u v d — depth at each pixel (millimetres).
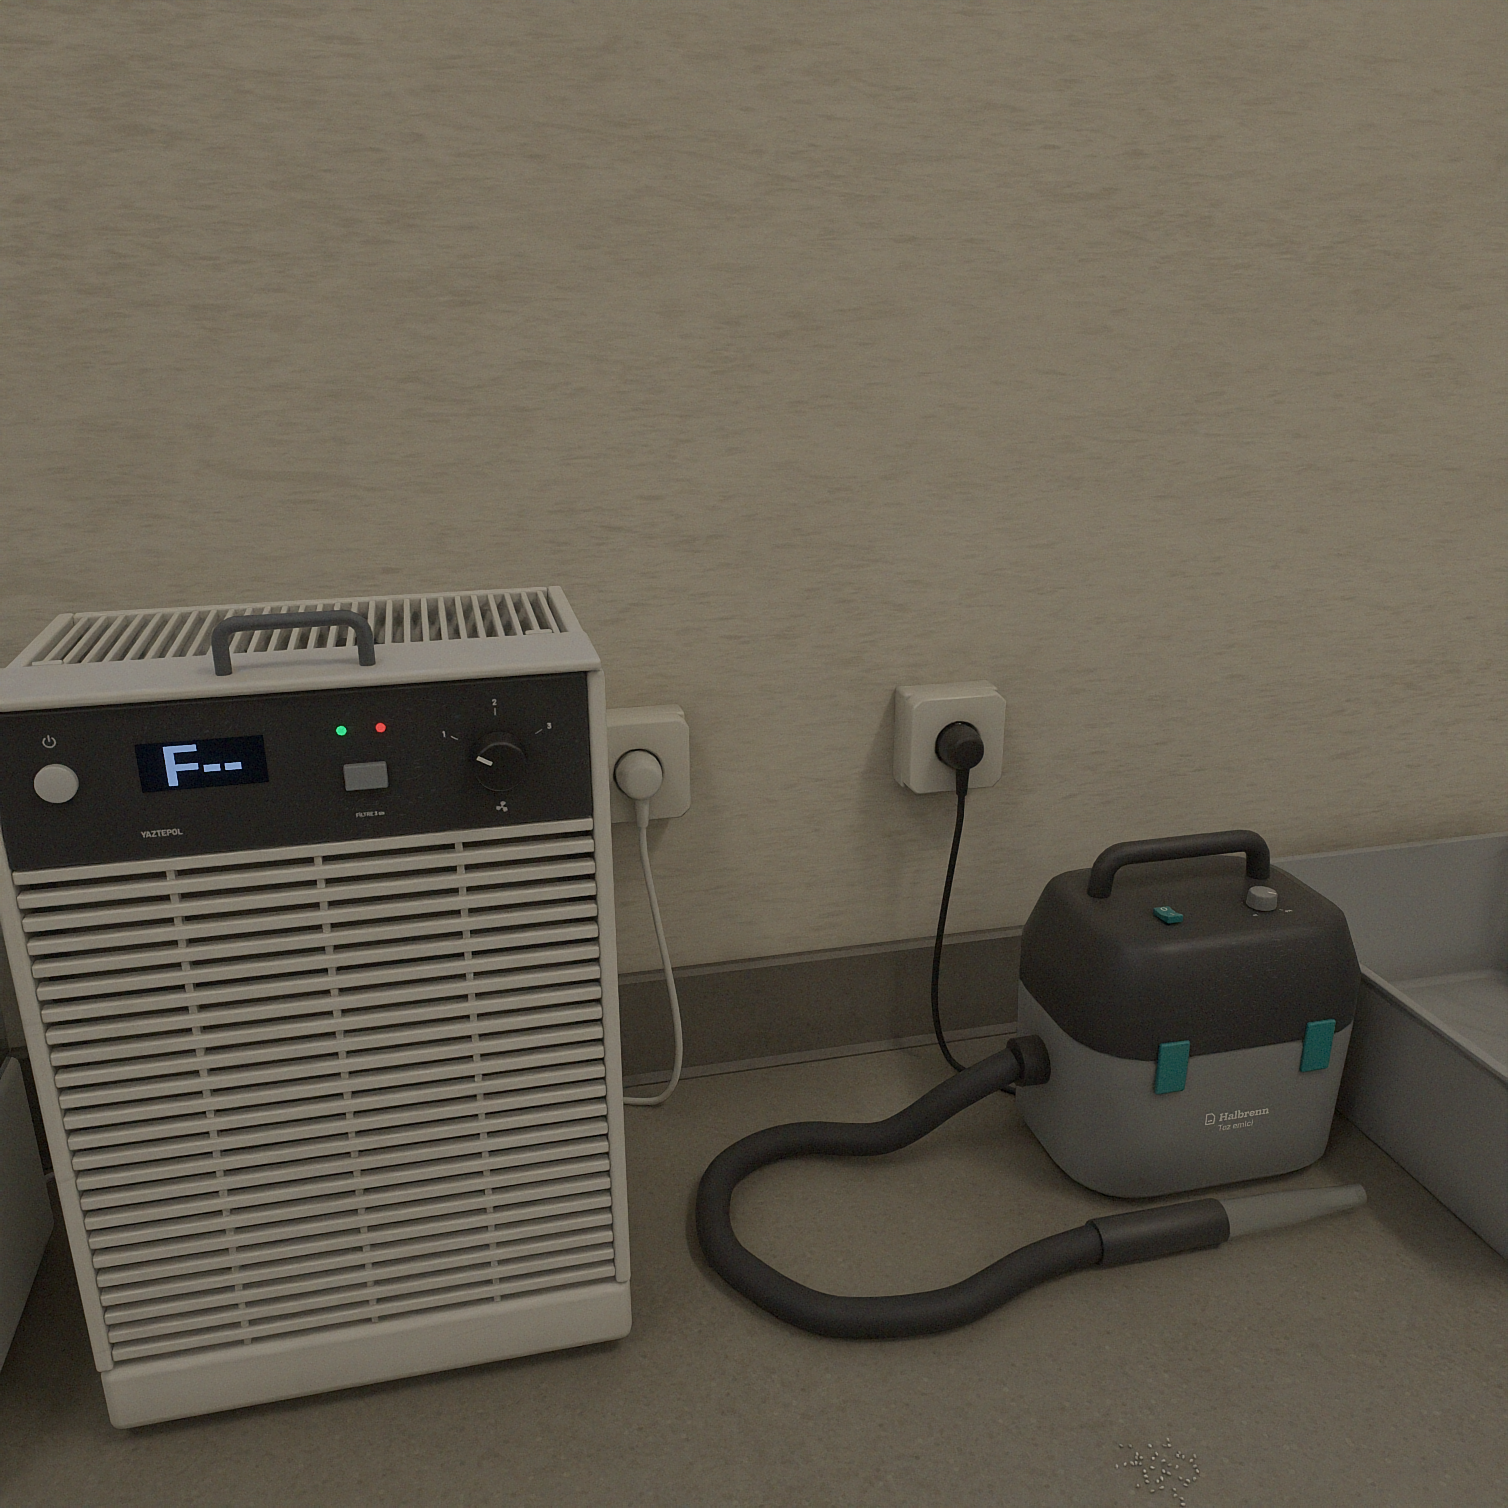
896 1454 820
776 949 1207
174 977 736
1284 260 1109
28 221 890
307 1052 769
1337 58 1064
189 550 980
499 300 975
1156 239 1077
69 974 736
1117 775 1234
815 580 1102
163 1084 755
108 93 877
